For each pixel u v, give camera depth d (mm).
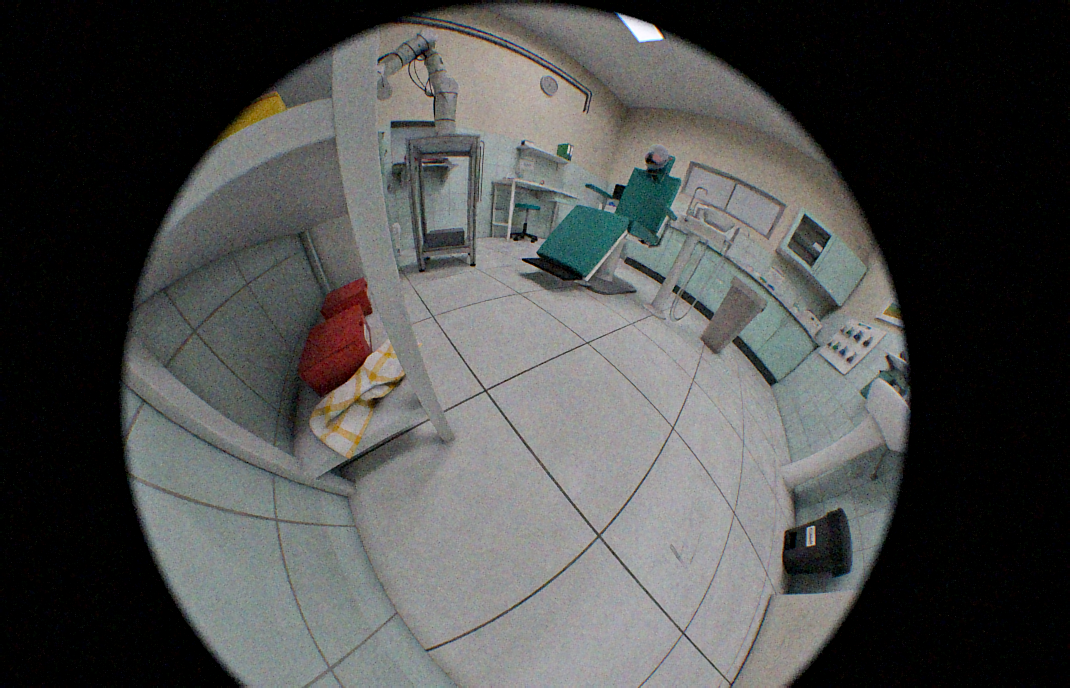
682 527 308
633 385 574
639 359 670
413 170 449
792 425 542
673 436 471
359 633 80
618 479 387
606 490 370
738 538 253
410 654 106
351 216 60
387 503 301
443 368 522
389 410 255
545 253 958
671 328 969
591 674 111
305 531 129
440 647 146
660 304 991
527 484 368
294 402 225
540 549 293
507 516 327
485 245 1565
